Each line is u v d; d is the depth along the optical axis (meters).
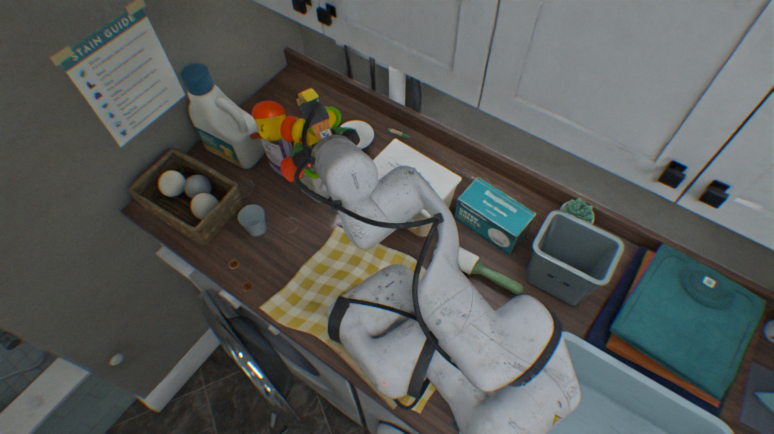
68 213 1.220
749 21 0.554
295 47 1.630
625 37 0.650
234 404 2.041
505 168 1.353
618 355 1.090
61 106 1.073
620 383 1.013
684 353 1.016
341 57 1.585
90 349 1.527
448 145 1.429
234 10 1.340
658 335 1.036
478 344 0.636
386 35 0.911
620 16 0.634
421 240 1.285
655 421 1.031
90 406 1.829
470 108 1.404
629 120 0.737
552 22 0.696
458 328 0.648
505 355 0.631
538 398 0.686
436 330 0.670
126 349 1.674
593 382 1.067
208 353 2.129
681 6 0.584
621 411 1.061
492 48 0.780
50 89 1.035
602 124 0.771
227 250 1.277
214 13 1.290
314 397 2.051
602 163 0.817
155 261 1.576
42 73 1.006
